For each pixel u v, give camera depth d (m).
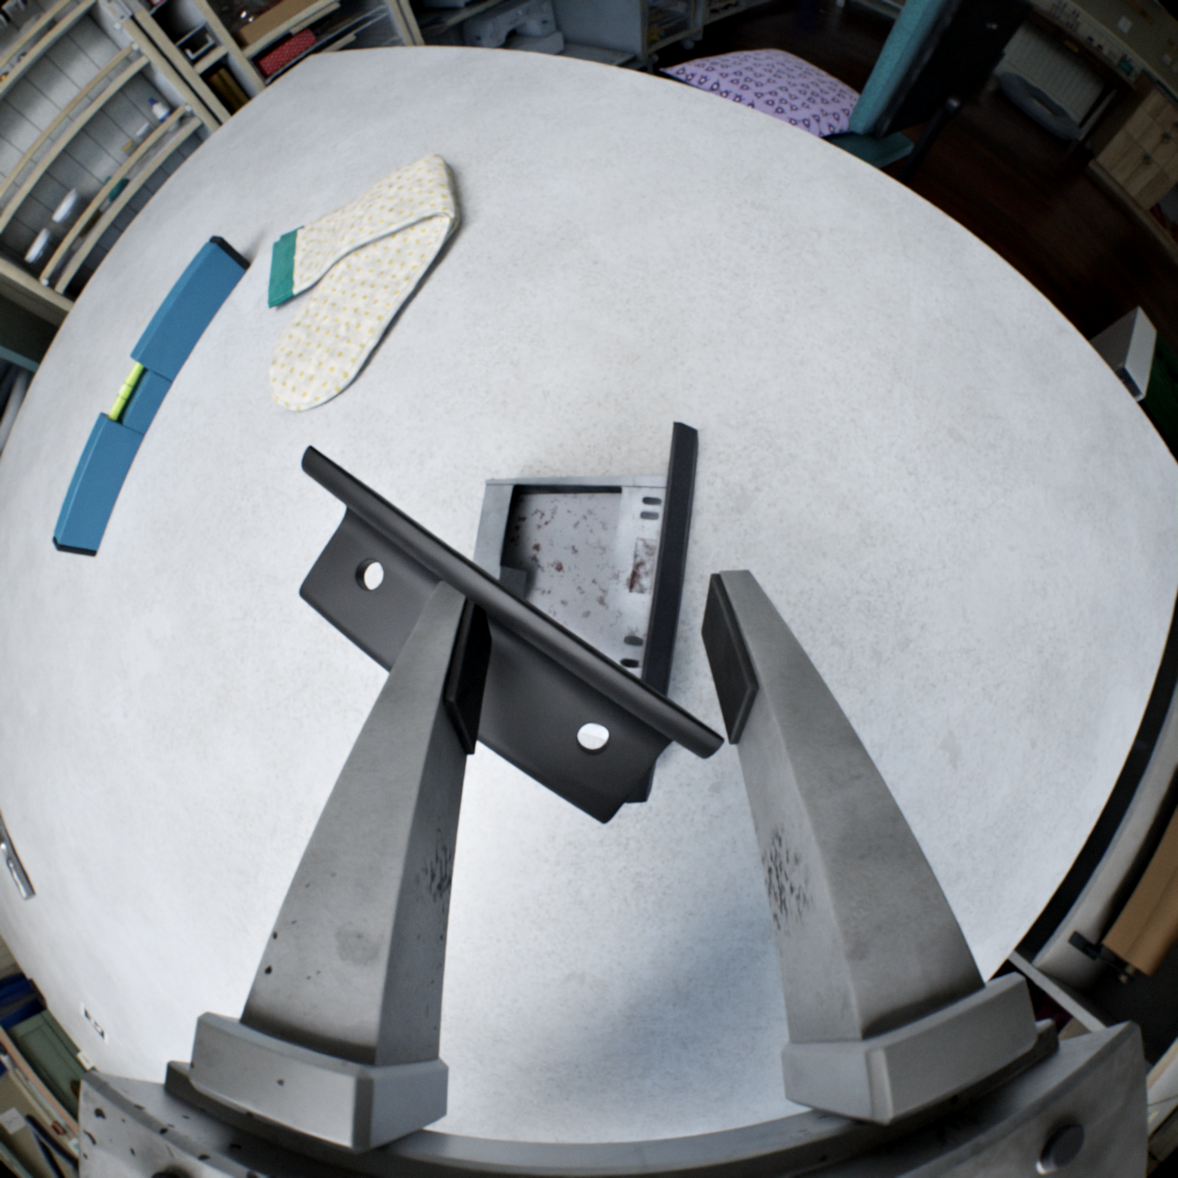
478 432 0.267
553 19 0.909
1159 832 0.370
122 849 0.272
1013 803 0.216
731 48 1.125
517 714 0.124
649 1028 0.226
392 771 0.065
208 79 0.340
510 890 0.243
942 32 0.177
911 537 0.239
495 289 0.275
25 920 0.292
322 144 0.317
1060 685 0.219
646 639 0.210
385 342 0.279
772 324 0.257
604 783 0.122
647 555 0.214
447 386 0.271
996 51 0.216
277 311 0.293
